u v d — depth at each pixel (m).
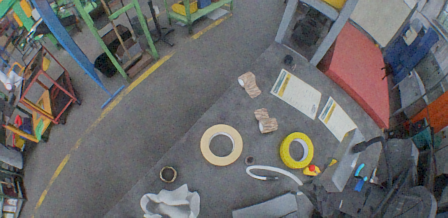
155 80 1.646
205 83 1.618
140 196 0.385
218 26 2.084
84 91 1.607
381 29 0.606
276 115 0.508
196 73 1.680
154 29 2.100
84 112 1.466
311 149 0.424
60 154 1.197
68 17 1.898
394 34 0.508
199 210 0.374
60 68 1.872
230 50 1.844
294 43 0.743
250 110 0.517
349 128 0.471
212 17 2.199
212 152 0.455
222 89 1.583
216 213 0.369
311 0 0.428
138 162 1.242
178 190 0.370
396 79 1.578
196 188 0.405
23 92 0.724
